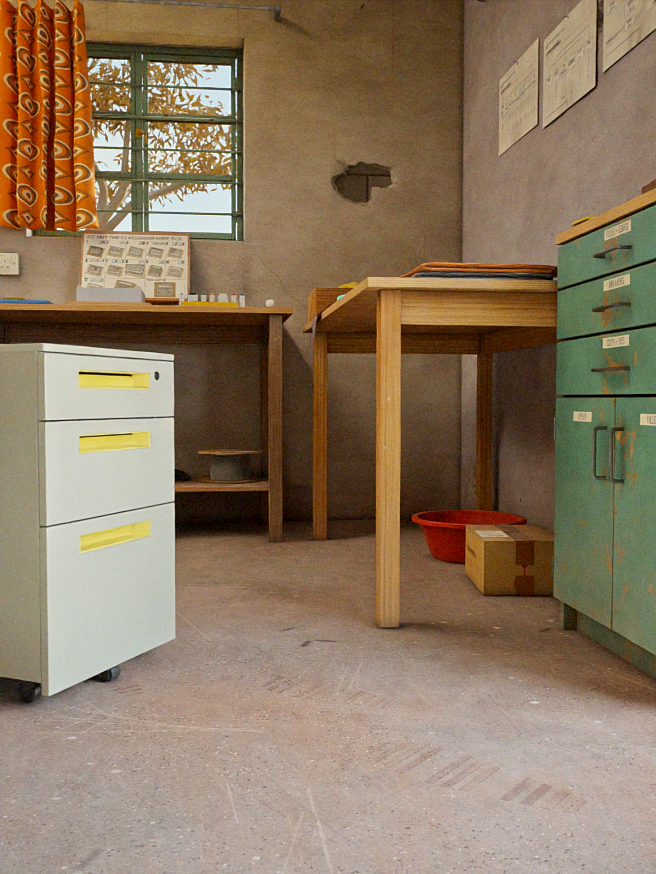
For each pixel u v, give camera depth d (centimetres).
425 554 300.4
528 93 304.3
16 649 148.8
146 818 111.2
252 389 378.1
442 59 382.2
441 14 381.3
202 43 377.3
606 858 101.8
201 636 196.5
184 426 375.1
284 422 380.4
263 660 178.6
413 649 186.7
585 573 185.2
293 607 223.9
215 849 103.6
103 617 159.8
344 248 380.5
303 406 381.2
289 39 373.7
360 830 108.2
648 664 169.0
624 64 234.9
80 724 143.3
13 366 146.7
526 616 215.2
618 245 164.5
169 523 179.5
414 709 150.5
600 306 171.6
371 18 377.7
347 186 381.1
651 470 157.3
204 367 375.1
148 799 116.4
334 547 314.6
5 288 363.7
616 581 171.1
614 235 171.2
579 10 262.2
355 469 385.2
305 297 379.2
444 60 382.3
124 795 117.6
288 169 376.0
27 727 141.9
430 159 383.4
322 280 379.9
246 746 134.3
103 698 155.8
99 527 158.2
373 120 379.7
